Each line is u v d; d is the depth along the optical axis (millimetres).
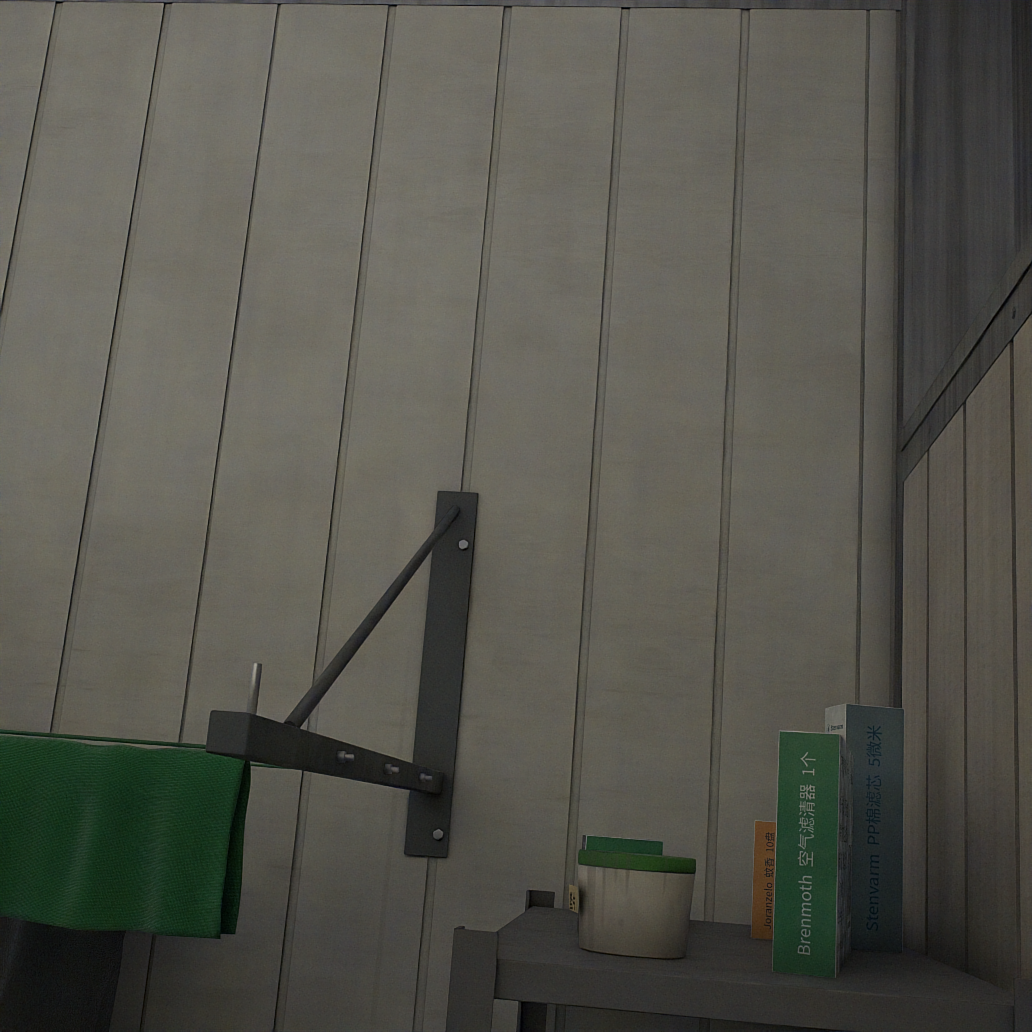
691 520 1873
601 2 2086
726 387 1920
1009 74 2074
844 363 1908
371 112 2080
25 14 2185
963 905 1354
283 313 2011
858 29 2034
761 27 2050
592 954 1112
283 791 1836
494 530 1897
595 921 1135
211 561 1927
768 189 1984
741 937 1443
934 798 1513
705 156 2007
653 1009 997
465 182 2035
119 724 1881
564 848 1782
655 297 1960
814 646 1815
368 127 2074
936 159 2051
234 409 1981
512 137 2046
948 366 1543
